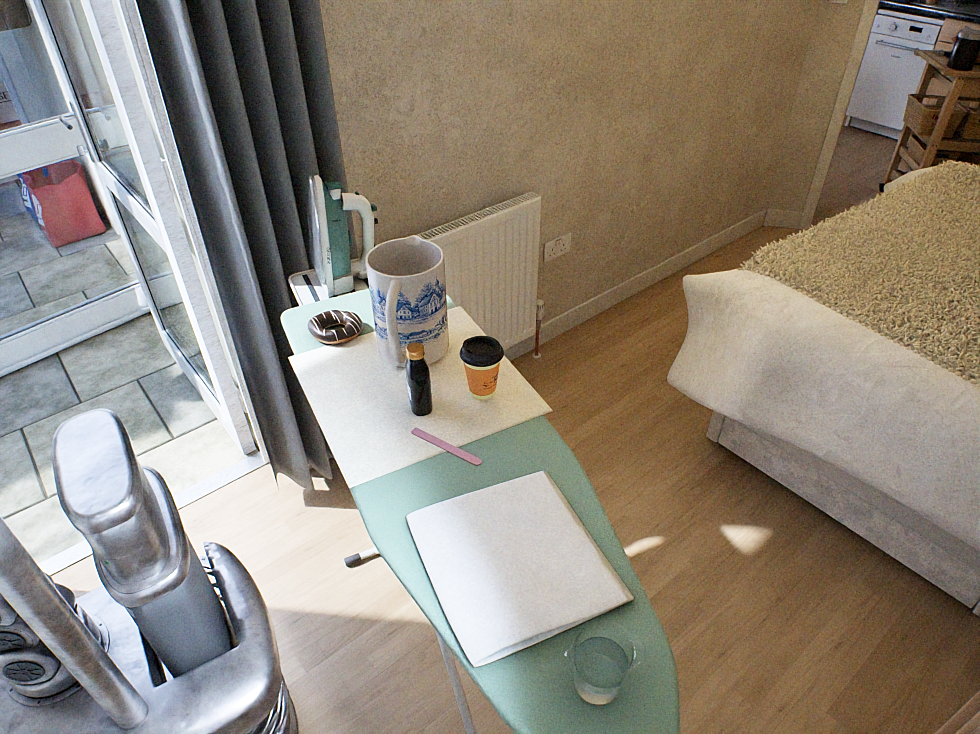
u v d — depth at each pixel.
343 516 2.168
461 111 2.010
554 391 2.639
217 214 1.575
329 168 1.688
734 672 1.746
